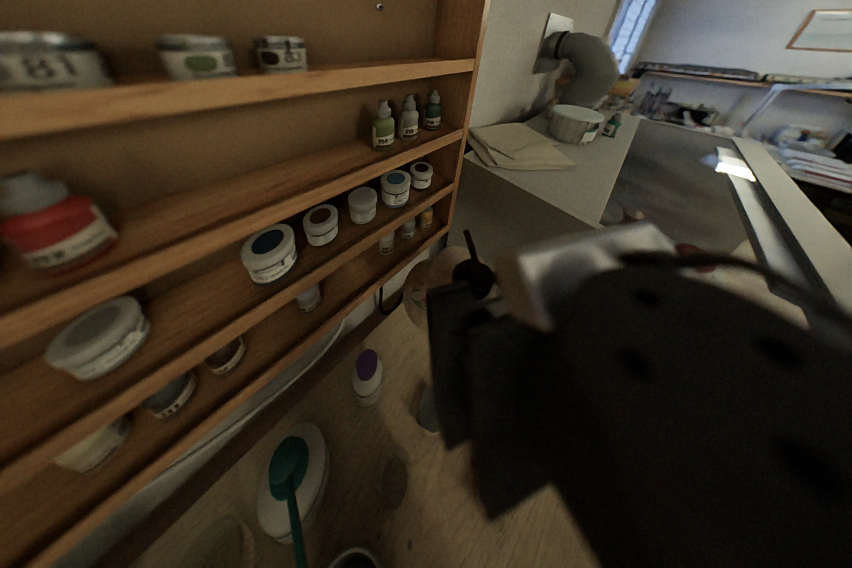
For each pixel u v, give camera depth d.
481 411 0.096
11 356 0.146
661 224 0.643
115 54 0.133
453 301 0.130
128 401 0.137
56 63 0.094
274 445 0.301
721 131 1.637
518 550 0.246
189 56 0.116
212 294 0.192
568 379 0.094
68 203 0.114
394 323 0.432
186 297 0.189
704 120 1.723
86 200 0.120
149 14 0.136
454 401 0.111
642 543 0.062
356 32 0.229
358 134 0.275
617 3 1.015
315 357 0.345
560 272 0.089
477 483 0.092
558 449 0.083
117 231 0.141
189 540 0.244
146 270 0.121
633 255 0.096
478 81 0.436
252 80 0.123
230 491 0.270
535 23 0.518
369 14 0.231
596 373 0.054
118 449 0.171
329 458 0.285
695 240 0.598
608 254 0.099
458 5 0.265
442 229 0.371
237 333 0.172
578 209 0.284
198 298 0.189
